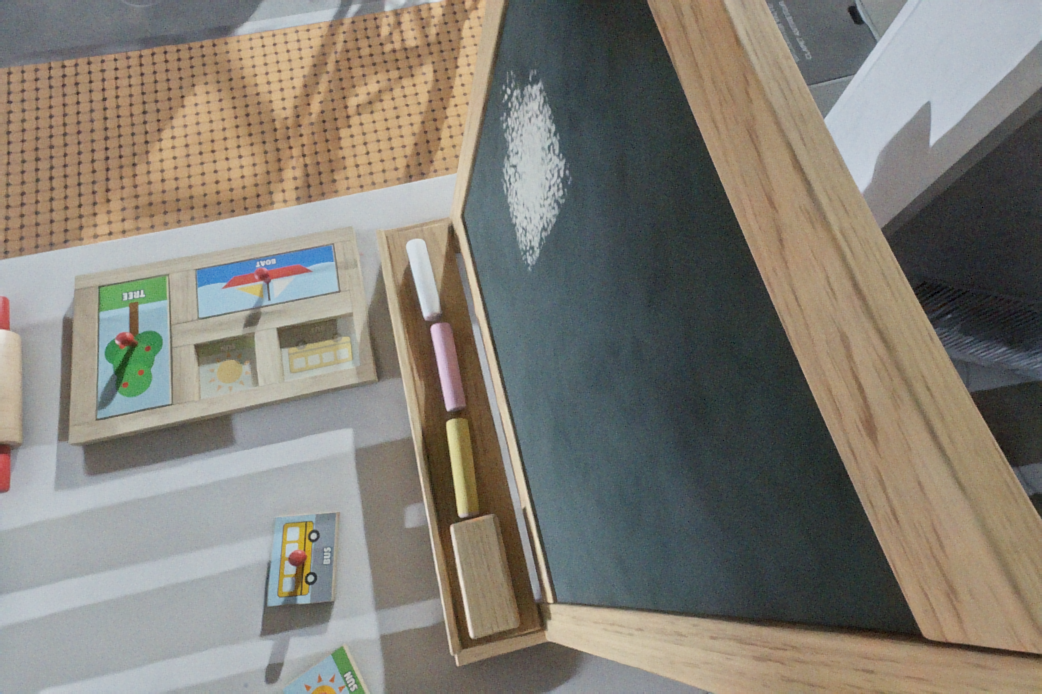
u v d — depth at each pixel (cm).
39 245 122.3
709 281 21.6
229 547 55.0
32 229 123.6
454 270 60.5
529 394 45.8
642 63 23.9
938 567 14.1
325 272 63.3
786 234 17.0
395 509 56.0
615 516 33.0
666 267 24.2
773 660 20.5
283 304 62.0
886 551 15.4
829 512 17.7
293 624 52.7
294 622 52.8
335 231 65.1
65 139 131.2
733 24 18.1
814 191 16.1
